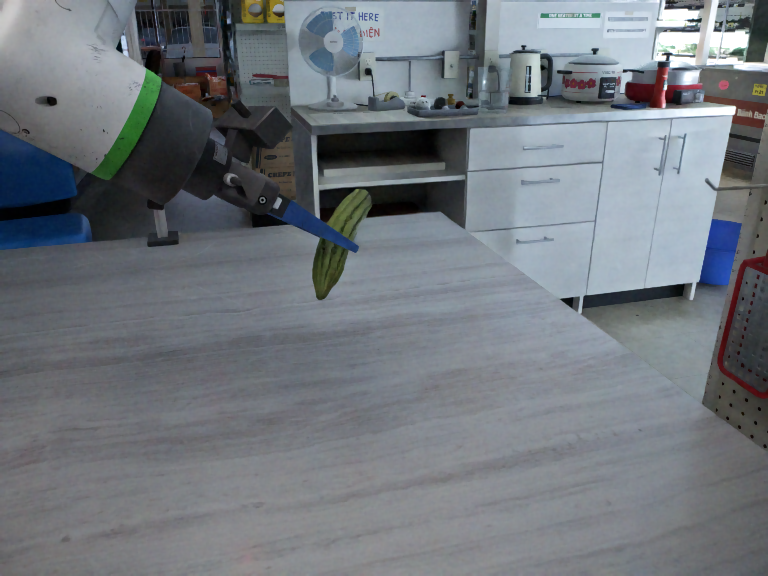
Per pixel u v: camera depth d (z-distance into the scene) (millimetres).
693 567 501
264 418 697
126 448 649
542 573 497
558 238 2634
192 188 575
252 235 1315
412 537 533
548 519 551
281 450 644
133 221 4265
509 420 690
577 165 2527
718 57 7890
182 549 522
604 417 694
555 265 2681
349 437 663
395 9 2689
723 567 501
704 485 590
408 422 688
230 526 546
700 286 3127
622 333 2655
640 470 611
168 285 1062
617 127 2509
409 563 507
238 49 3901
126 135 504
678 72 2607
